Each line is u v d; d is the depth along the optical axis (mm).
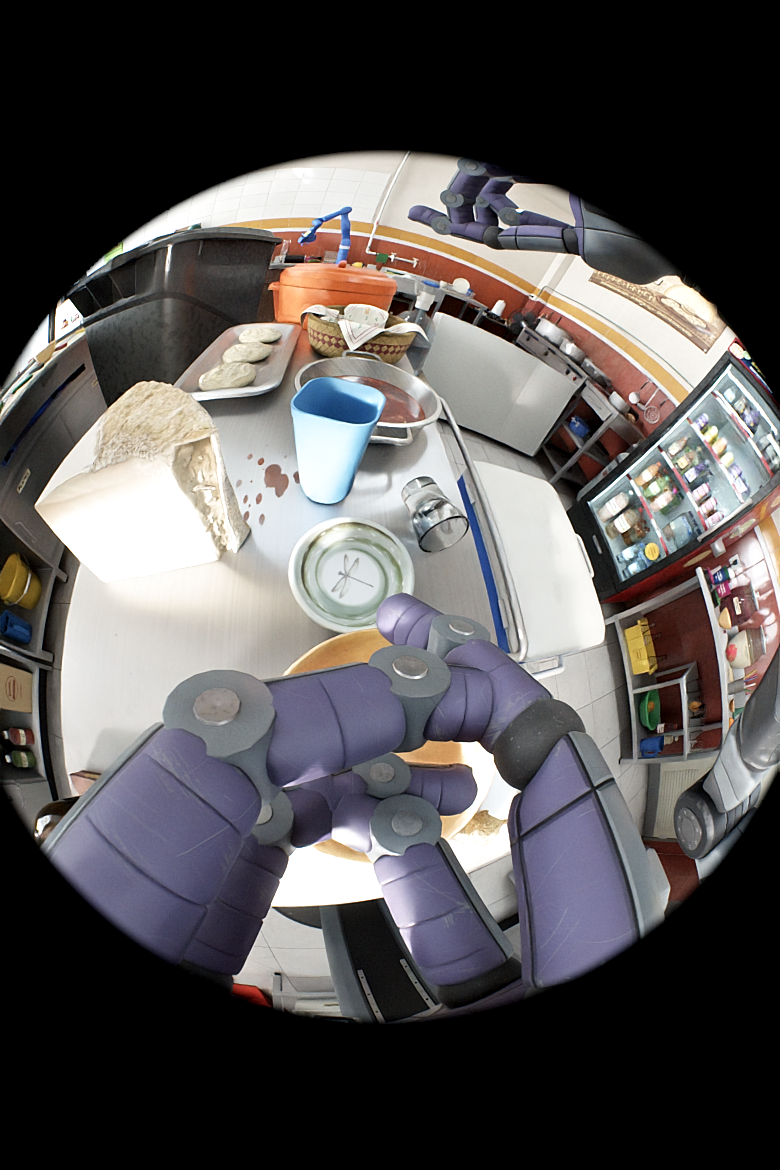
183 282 256
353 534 228
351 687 50
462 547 272
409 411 334
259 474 243
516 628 280
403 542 255
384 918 341
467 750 140
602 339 1348
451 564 260
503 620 448
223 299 444
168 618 171
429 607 96
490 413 1716
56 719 490
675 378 831
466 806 70
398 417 320
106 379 428
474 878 745
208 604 186
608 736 1214
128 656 149
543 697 54
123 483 97
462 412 1739
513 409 1655
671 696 1190
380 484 276
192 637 173
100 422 92
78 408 549
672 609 1288
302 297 400
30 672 418
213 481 143
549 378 1380
